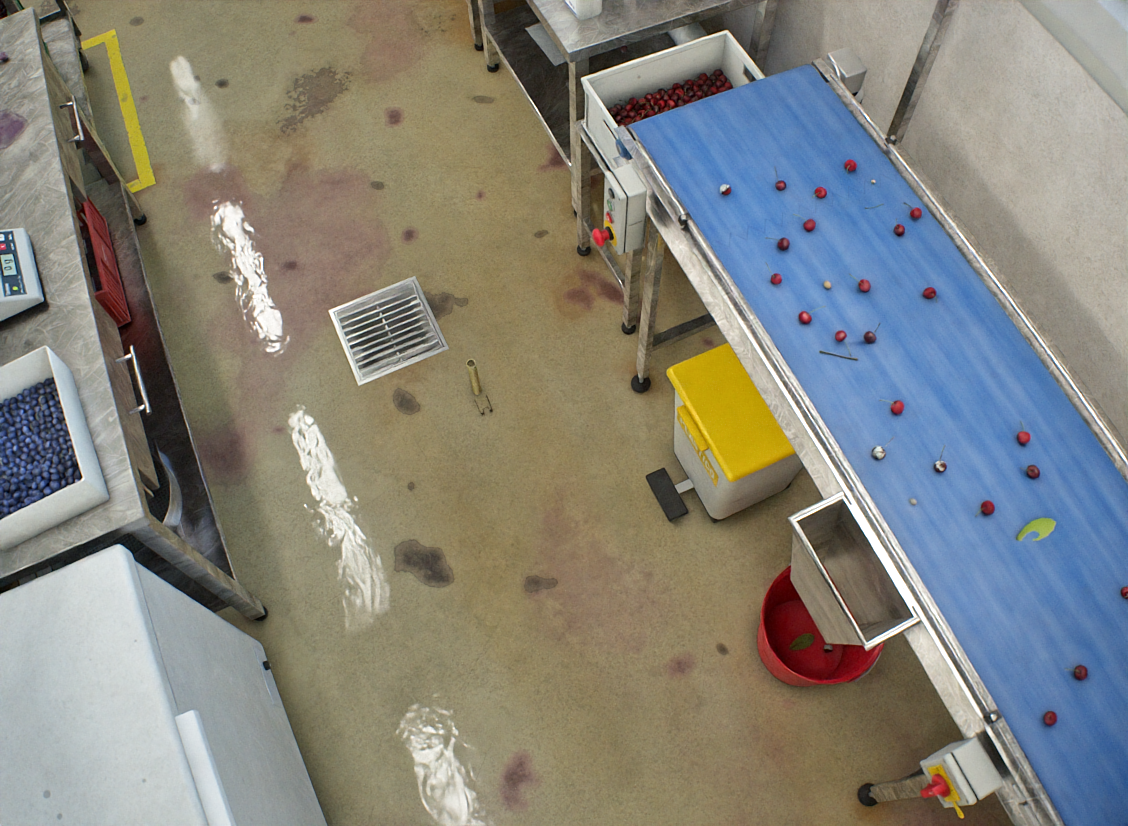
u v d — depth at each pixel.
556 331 2.737
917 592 1.529
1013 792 1.455
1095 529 1.566
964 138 2.102
